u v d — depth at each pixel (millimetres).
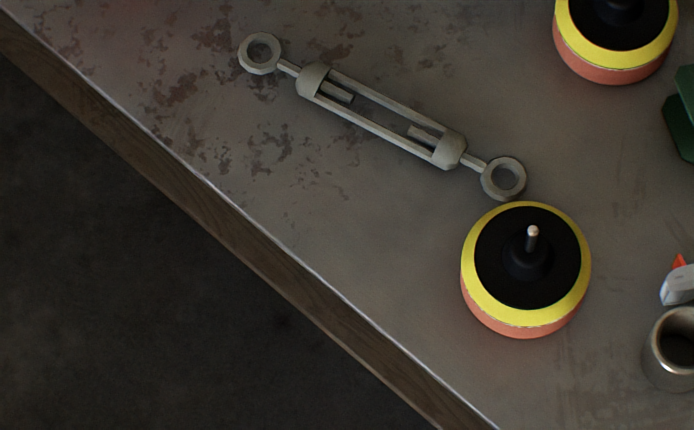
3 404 1934
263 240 1755
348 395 1925
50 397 1935
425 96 1125
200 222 1768
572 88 1123
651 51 1094
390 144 1115
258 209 1104
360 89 1115
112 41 1145
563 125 1115
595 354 1067
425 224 1097
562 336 1071
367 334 1720
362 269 1089
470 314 1077
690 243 1087
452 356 1069
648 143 1109
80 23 1150
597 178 1103
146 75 1136
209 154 1117
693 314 1028
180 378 1937
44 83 1818
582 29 1092
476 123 1118
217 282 1971
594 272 1083
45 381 1941
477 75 1128
